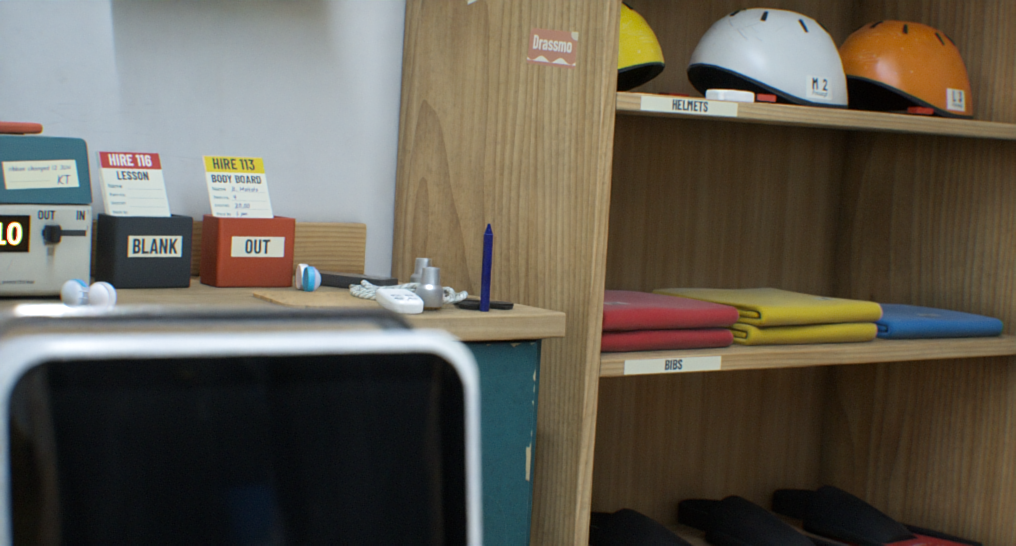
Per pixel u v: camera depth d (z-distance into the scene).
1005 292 2.749
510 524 2.123
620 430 2.782
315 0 2.400
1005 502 2.747
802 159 2.960
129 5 2.241
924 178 2.877
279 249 2.224
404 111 2.483
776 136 2.919
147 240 2.117
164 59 2.278
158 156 2.203
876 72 2.607
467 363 0.592
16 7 2.152
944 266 2.846
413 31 2.465
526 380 2.115
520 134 2.278
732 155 2.865
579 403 2.188
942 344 2.573
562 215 2.212
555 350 2.224
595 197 2.163
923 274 2.880
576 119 2.190
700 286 2.851
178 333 1.828
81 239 1.957
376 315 0.603
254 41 2.352
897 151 2.922
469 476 0.586
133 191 2.163
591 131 2.168
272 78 2.374
